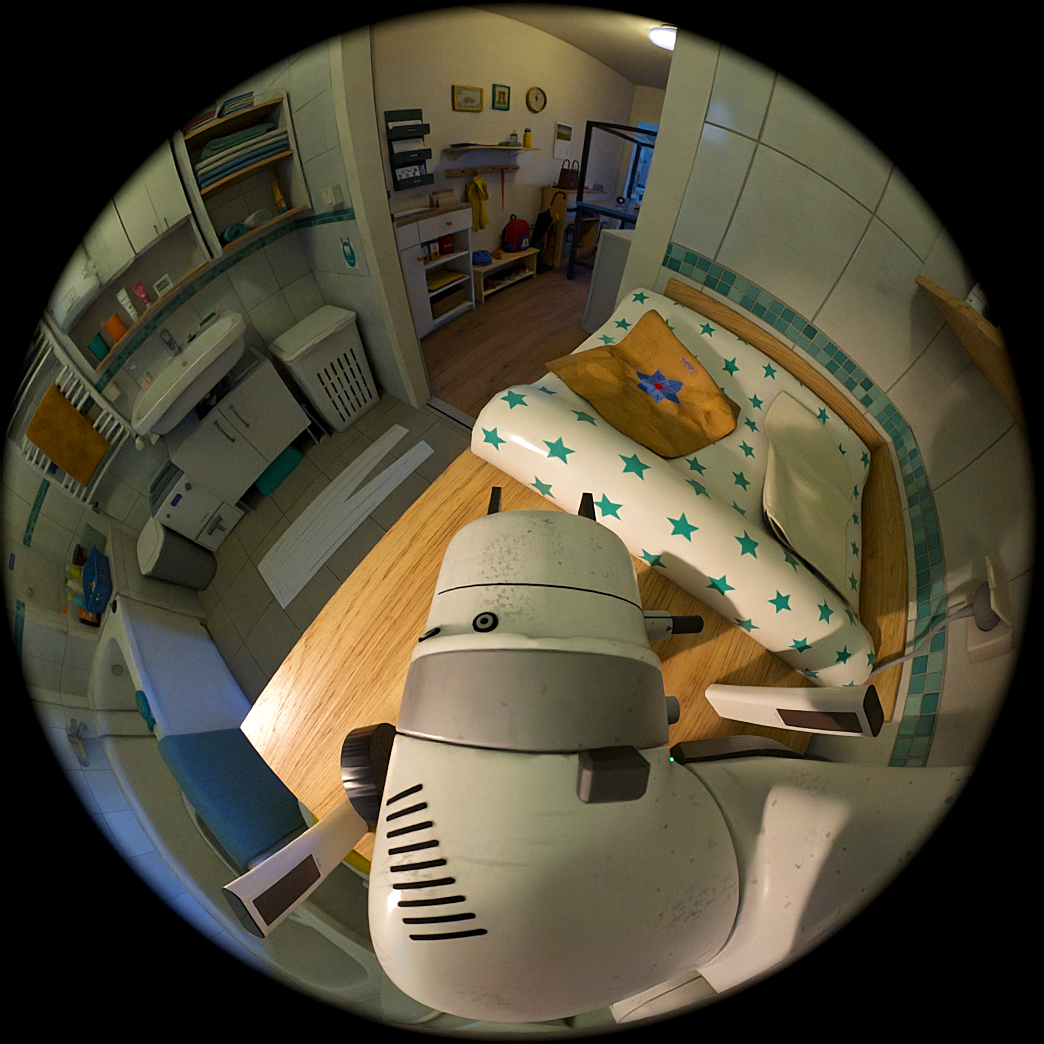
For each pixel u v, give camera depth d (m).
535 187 1.664
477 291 1.947
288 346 0.943
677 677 0.243
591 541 0.095
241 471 1.040
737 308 0.371
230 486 1.017
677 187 0.254
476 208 1.406
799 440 0.311
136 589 0.595
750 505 0.285
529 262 2.149
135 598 0.565
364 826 0.166
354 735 0.166
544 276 2.315
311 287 1.025
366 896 0.372
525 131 0.998
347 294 0.997
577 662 0.055
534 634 0.071
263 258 0.708
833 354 0.292
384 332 1.101
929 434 0.174
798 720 0.126
